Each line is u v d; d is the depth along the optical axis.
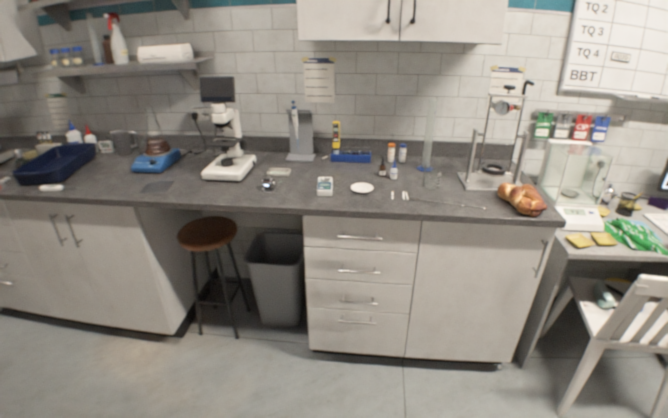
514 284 1.450
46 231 1.608
